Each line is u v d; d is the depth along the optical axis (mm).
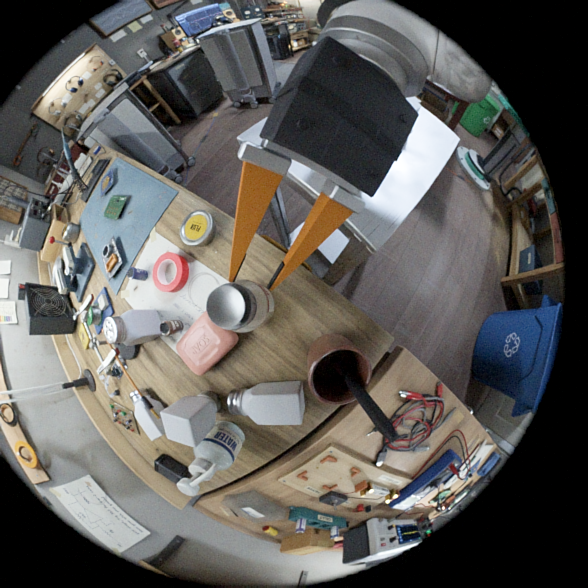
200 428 182
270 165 100
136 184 363
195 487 117
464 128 709
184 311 288
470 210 753
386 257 930
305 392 232
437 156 196
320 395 160
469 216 757
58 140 747
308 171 253
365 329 224
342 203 121
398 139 74
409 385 193
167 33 519
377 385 208
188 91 1125
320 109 67
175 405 199
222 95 1422
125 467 229
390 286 908
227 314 165
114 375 303
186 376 276
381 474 158
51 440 123
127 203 361
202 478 114
